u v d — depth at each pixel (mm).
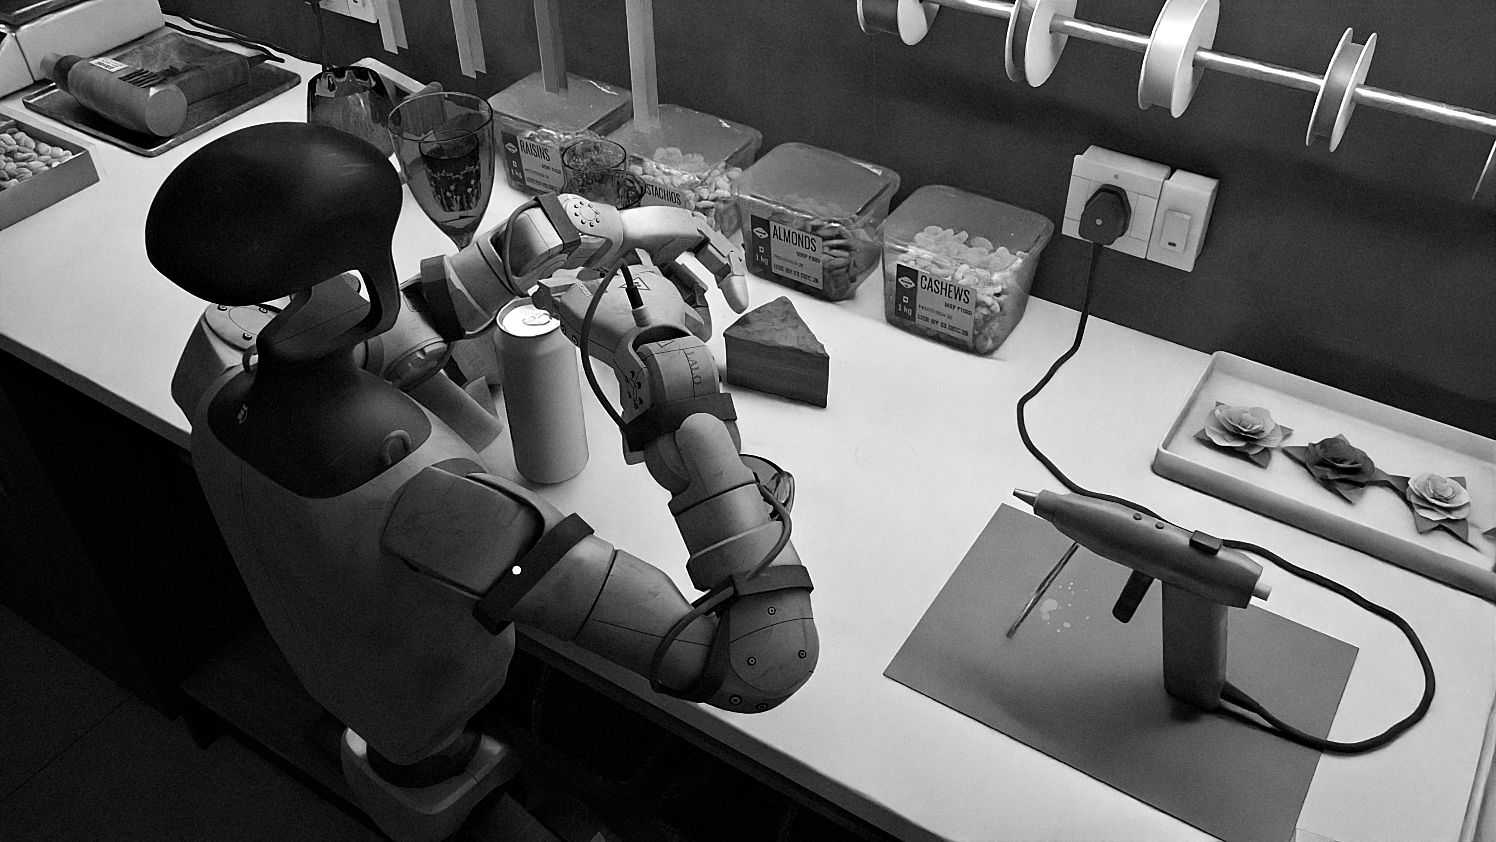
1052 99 1204
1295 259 1160
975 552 1065
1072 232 1231
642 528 1093
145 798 1904
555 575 767
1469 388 1138
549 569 764
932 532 1086
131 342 1301
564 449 1107
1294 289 1177
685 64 1428
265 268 690
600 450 1169
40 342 1303
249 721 1816
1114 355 1268
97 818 1879
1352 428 1175
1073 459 1153
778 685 793
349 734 1074
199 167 695
